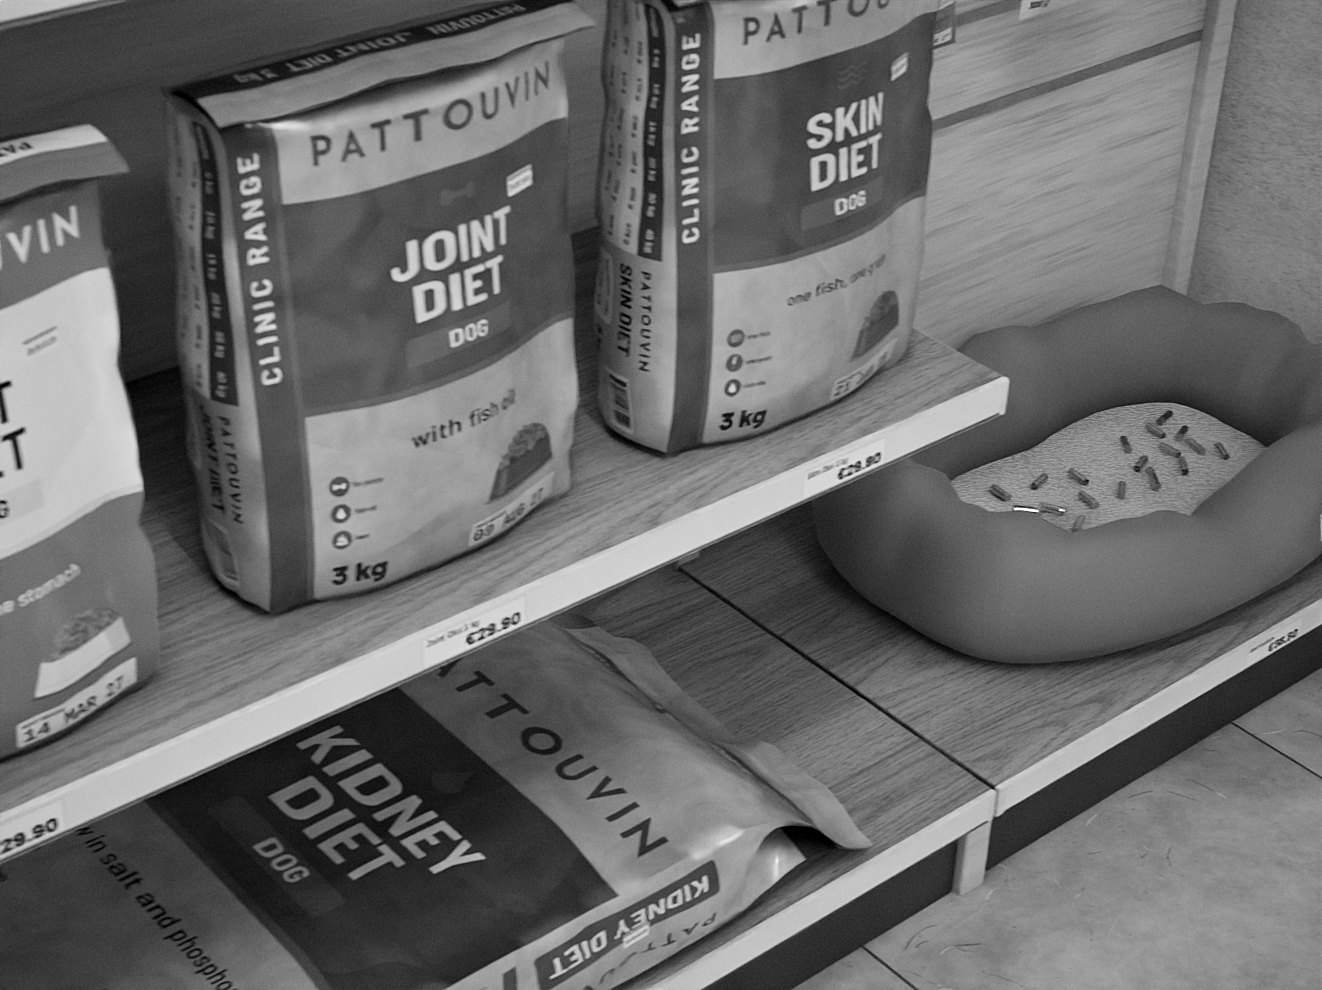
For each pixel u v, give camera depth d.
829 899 1.779
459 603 1.433
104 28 1.524
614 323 1.543
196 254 1.284
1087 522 2.151
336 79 1.257
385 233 1.310
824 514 2.082
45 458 1.210
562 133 1.390
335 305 1.313
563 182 1.407
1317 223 2.394
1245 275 2.493
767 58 1.451
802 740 1.929
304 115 1.254
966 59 2.125
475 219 1.349
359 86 1.257
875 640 2.054
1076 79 2.248
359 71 1.264
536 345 1.438
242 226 1.265
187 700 1.342
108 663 1.308
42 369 1.190
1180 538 2.010
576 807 1.665
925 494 2.015
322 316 1.314
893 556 2.008
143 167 1.591
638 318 1.525
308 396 1.335
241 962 1.522
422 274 1.338
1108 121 2.315
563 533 1.504
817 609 2.093
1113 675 2.018
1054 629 1.966
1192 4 2.321
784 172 1.499
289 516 1.372
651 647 2.037
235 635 1.399
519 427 1.449
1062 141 2.279
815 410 1.642
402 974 1.534
